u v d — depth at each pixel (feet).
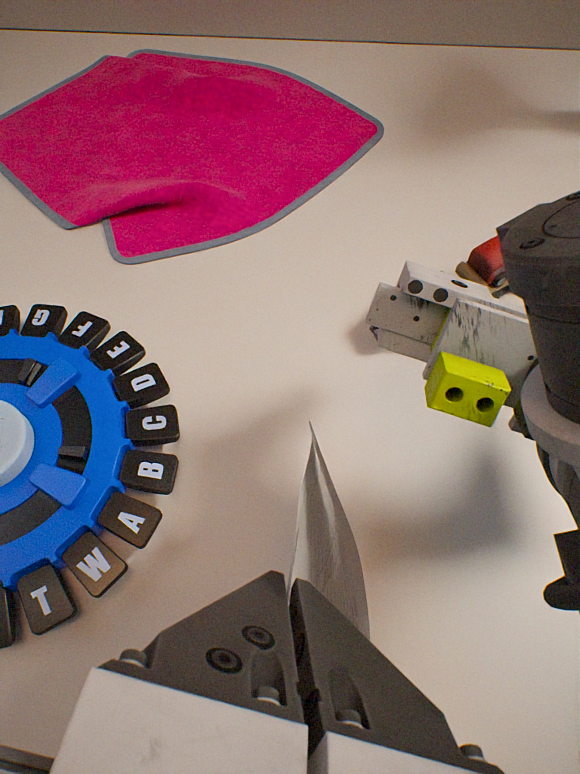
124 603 1.226
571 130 1.861
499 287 1.483
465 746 0.416
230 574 1.249
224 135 1.867
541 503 1.308
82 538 1.195
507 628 1.191
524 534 1.277
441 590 1.227
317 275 1.613
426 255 1.639
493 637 1.183
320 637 0.491
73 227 1.694
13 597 1.180
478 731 1.108
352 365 1.480
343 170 1.786
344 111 1.910
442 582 1.234
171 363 1.492
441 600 1.218
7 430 1.250
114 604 1.225
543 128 1.867
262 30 2.086
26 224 1.719
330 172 1.783
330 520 0.912
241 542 1.280
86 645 1.190
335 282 1.601
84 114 1.925
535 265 0.466
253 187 1.760
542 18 1.969
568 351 0.494
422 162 1.807
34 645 1.192
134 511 1.228
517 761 1.085
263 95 1.922
